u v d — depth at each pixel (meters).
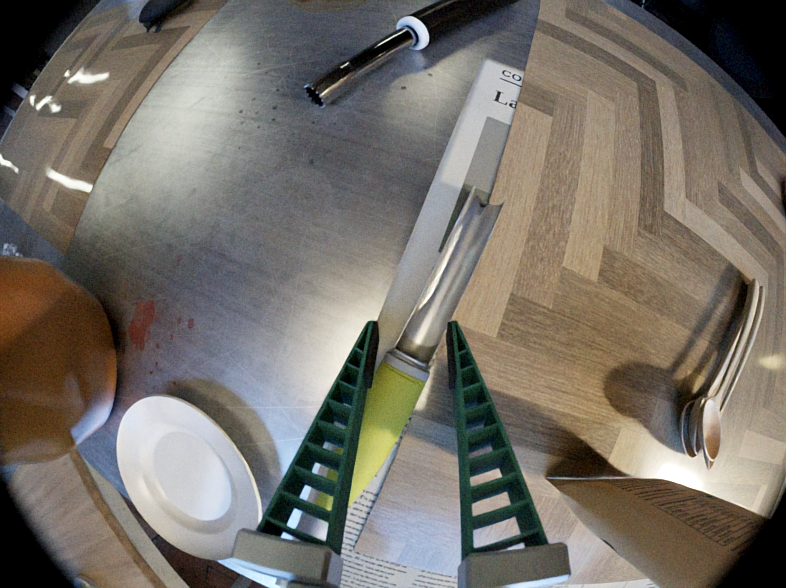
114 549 0.163
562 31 0.195
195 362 0.162
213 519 0.141
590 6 0.204
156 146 0.182
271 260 0.169
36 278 0.100
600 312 0.163
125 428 0.138
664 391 0.155
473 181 0.174
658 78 0.191
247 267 0.169
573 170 0.174
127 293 0.167
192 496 0.143
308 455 0.099
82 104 0.195
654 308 0.163
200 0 0.210
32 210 0.179
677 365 0.157
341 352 0.163
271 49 0.192
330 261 0.169
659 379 0.157
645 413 0.154
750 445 0.144
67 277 0.132
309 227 0.171
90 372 0.126
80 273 0.170
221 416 0.158
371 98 0.183
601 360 0.159
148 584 0.158
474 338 0.162
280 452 0.155
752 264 0.167
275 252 0.170
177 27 0.204
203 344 0.163
